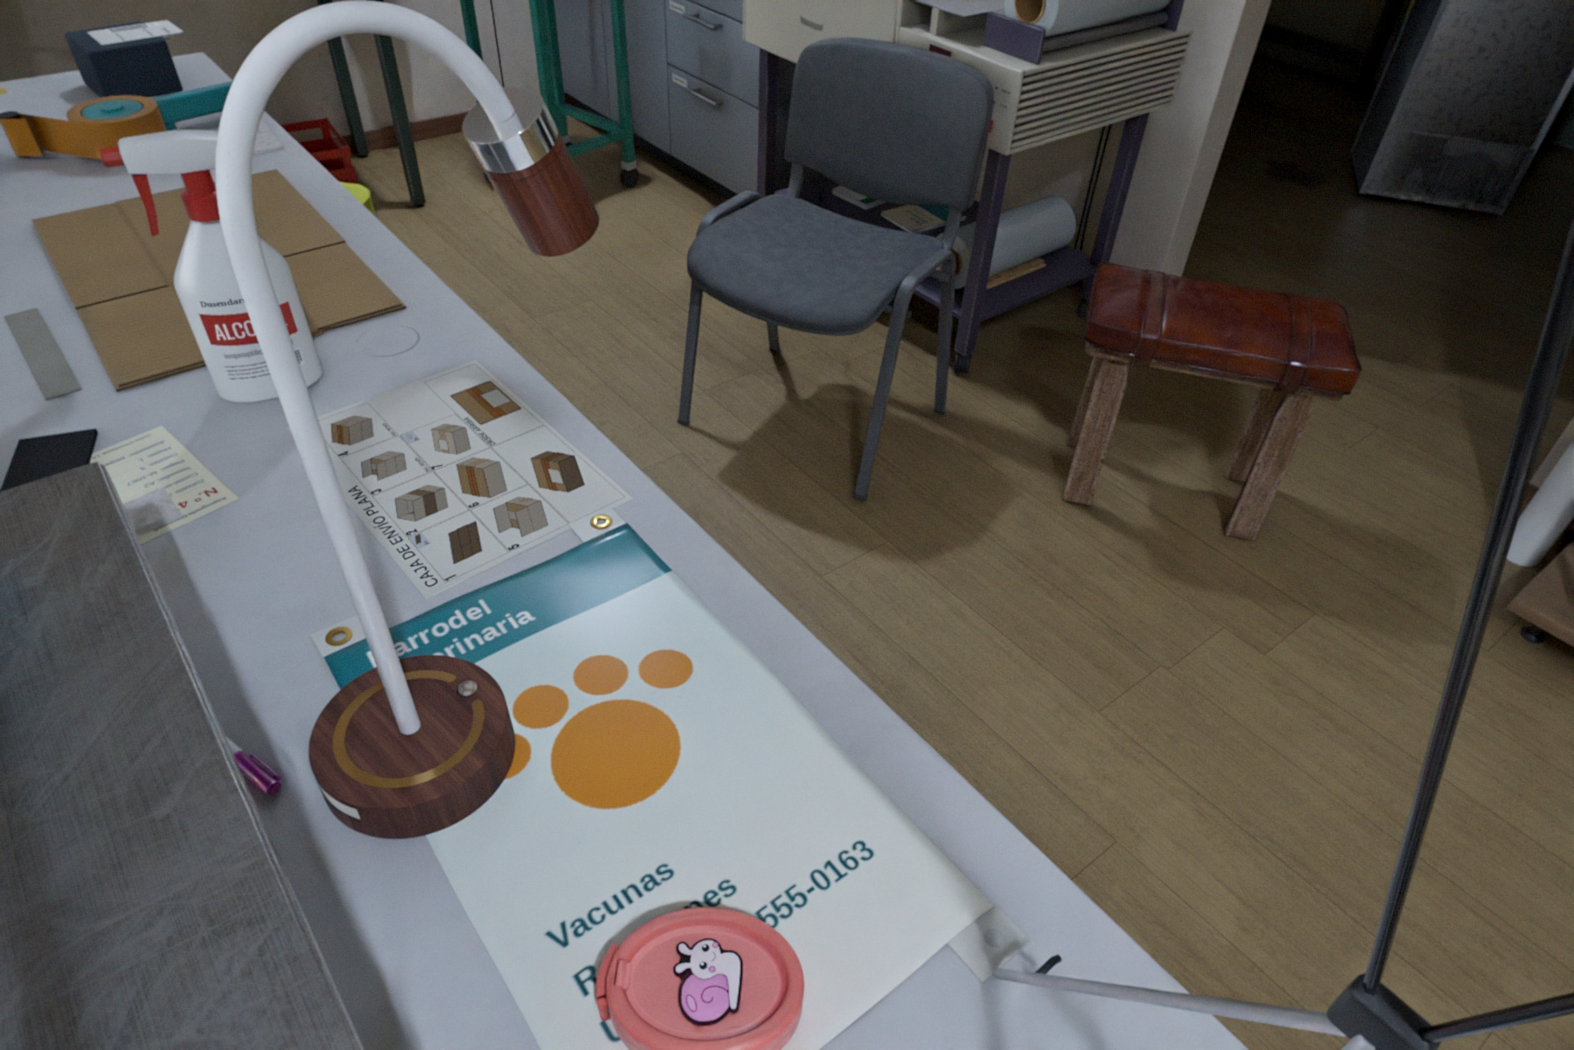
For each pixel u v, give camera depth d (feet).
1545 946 5.026
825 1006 1.778
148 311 3.419
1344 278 10.489
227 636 2.374
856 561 6.955
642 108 11.613
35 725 1.680
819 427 8.132
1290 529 7.391
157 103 4.557
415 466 2.878
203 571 2.532
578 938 1.855
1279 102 14.678
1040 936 1.893
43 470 2.777
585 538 2.671
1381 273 10.609
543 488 2.826
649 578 2.572
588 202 1.697
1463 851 5.415
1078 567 6.994
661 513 2.767
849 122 7.424
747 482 7.564
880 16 7.717
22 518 2.061
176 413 3.029
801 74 7.401
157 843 1.528
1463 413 8.646
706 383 8.552
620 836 2.015
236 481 2.801
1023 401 8.528
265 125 4.735
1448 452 8.202
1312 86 15.303
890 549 7.061
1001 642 6.435
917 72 7.018
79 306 3.430
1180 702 6.119
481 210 10.934
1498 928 5.089
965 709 6.016
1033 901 1.945
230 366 2.987
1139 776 5.701
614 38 10.480
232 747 2.103
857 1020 1.764
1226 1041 1.761
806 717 2.257
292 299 2.992
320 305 3.492
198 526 2.657
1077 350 9.192
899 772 2.158
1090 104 7.619
